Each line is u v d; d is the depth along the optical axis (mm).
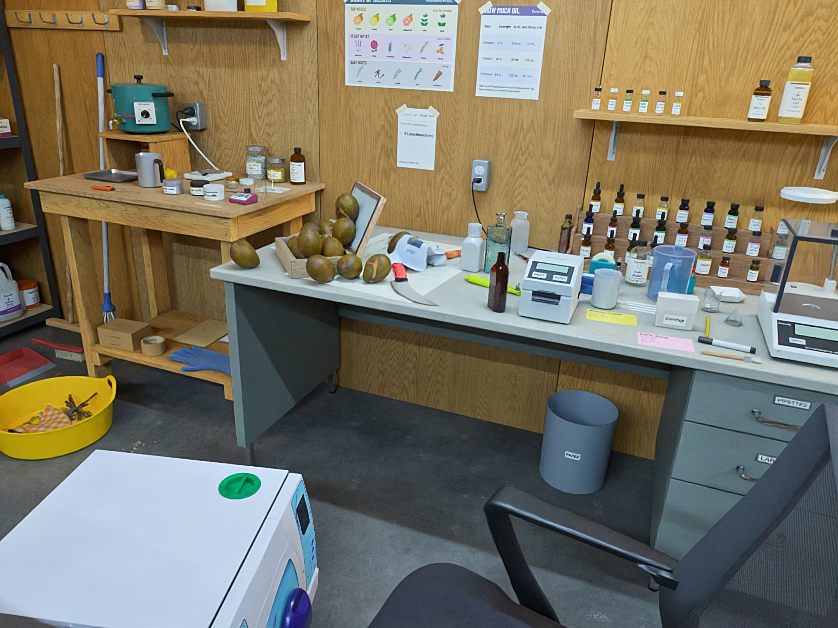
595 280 1672
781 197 1903
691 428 1506
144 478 1440
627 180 2048
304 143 2438
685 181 1986
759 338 1539
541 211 2187
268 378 2188
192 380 2779
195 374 2342
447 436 2445
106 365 2607
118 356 2466
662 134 1964
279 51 2345
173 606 1111
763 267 1864
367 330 2628
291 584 1375
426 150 2265
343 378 2763
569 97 2027
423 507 2049
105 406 2310
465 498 2100
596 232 2070
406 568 1799
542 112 2074
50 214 3088
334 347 2639
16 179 3092
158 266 2788
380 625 1083
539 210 2189
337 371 2762
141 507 1348
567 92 2024
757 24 1778
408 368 2618
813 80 1775
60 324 3052
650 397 2272
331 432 2438
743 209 1952
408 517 2001
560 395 2247
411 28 2136
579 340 1508
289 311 2242
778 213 1920
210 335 2642
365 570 1785
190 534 1279
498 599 1120
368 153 2353
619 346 1477
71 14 2610
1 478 2098
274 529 1311
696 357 1422
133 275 3021
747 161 1904
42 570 1175
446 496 2106
